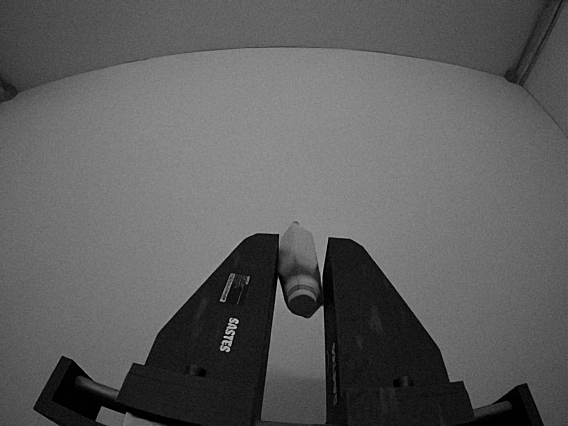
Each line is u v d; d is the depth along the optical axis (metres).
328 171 0.316
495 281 0.237
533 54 0.449
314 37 0.504
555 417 0.146
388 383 0.064
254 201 0.290
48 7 0.348
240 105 0.389
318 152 0.333
